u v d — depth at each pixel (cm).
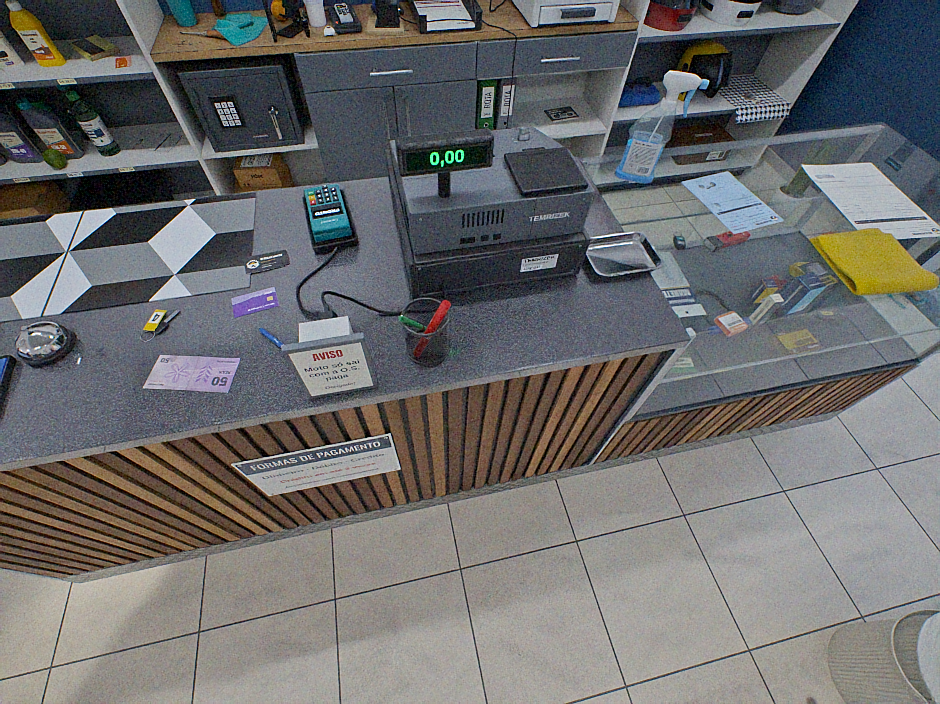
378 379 78.6
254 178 212.6
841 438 174.3
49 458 70.5
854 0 195.0
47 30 170.5
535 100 235.4
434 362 79.7
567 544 149.9
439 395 83.6
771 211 107.6
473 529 151.9
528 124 221.5
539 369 81.8
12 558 103.6
